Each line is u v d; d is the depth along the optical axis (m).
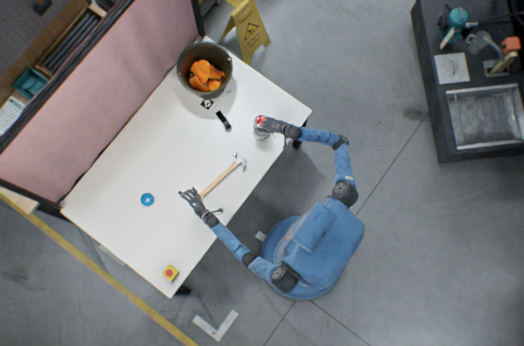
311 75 4.337
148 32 2.964
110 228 3.287
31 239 4.070
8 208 4.120
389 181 4.153
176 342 3.910
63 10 3.292
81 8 3.432
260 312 3.952
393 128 4.242
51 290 3.991
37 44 3.280
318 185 4.148
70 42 3.397
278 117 3.431
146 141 3.401
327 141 2.923
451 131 3.888
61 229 4.085
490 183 4.147
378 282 3.994
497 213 4.098
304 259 2.627
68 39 3.405
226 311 3.954
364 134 4.232
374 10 4.454
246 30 4.039
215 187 3.338
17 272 4.019
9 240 4.069
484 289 3.980
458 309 3.951
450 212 4.101
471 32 4.049
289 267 2.649
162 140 3.402
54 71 3.365
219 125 3.421
